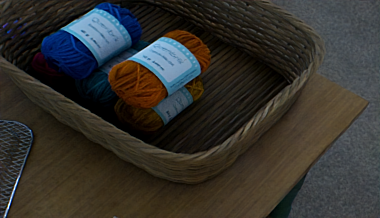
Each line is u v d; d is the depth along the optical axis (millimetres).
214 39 827
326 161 1608
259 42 799
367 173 1621
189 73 655
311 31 725
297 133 782
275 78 817
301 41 753
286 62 800
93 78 670
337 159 1621
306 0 1948
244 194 712
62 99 582
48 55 620
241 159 738
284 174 742
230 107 768
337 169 1603
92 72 672
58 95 585
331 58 1828
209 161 623
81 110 583
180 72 641
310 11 1923
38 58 671
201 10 803
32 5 671
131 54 699
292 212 1495
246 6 756
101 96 671
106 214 652
